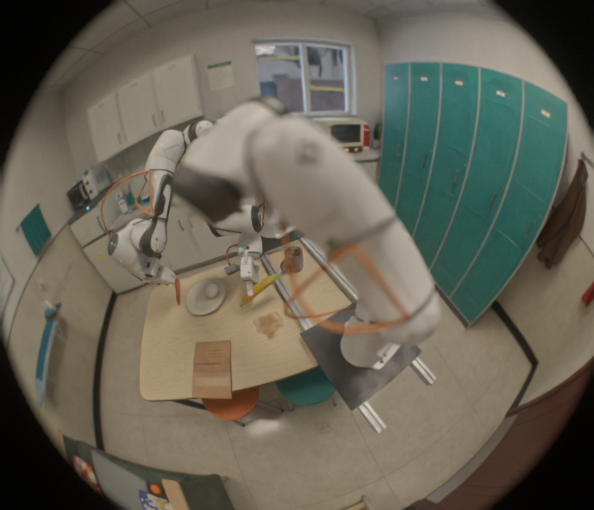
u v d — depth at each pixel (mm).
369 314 373
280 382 742
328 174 169
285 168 162
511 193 628
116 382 903
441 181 1152
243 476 589
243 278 569
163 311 702
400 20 817
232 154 192
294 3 811
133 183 1513
